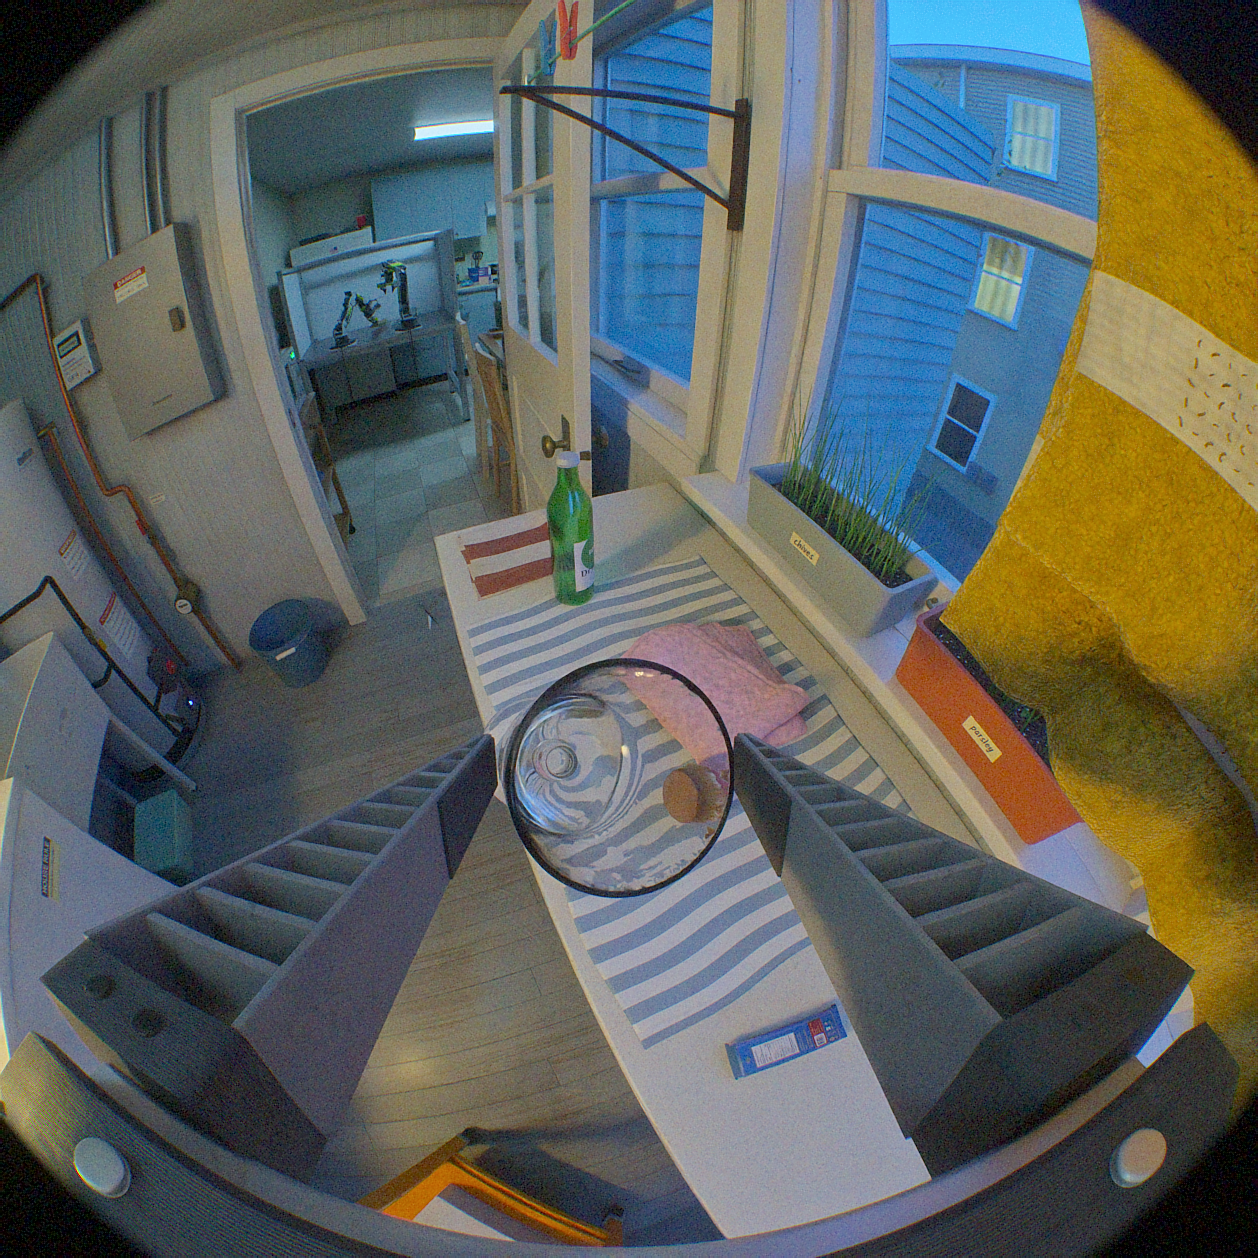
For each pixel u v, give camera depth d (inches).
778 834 3.94
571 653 25.66
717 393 28.14
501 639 26.19
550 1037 36.99
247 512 53.86
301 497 56.35
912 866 2.72
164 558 48.31
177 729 49.36
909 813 19.18
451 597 28.50
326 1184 19.31
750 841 18.75
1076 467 3.23
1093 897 10.87
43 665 24.26
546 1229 17.20
